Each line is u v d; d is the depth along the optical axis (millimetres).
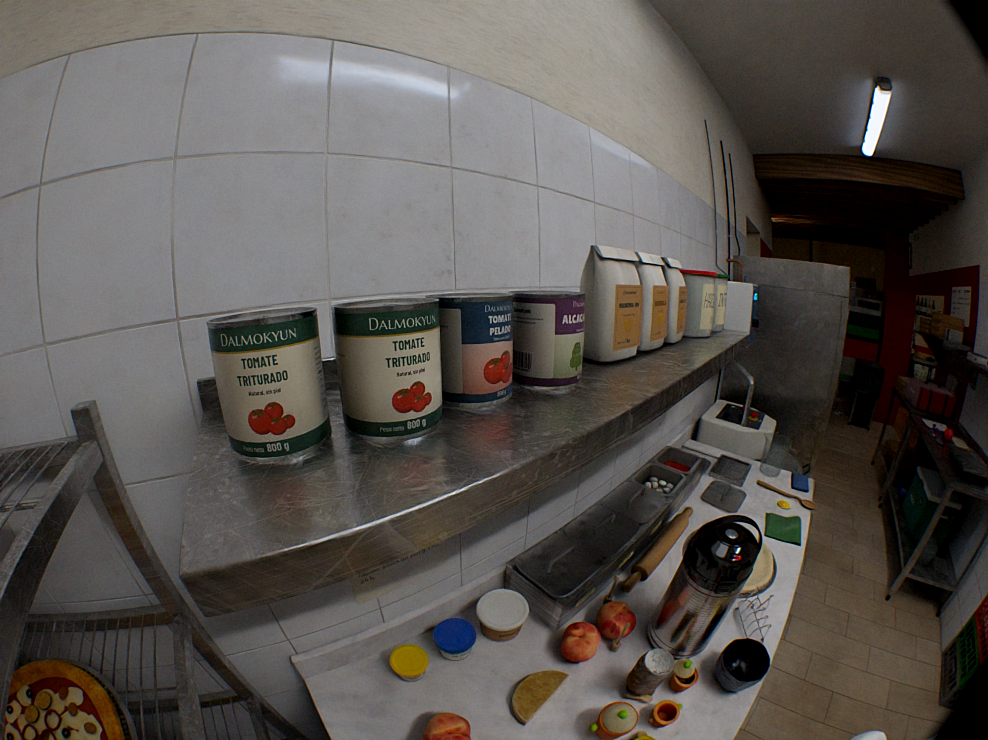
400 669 493
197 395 361
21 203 164
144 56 209
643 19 800
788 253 4605
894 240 1872
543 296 394
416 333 287
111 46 170
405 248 489
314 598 496
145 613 295
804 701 425
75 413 237
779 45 710
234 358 232
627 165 787
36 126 143
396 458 269
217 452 264
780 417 1458
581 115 655
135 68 209
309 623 496
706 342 686
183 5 206
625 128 766
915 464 1049
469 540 683
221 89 291
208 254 341
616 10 696
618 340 518
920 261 1375
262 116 334
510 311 376
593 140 691
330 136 391
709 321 737
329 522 189
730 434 1322
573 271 711
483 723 406
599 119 695
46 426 231
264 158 352
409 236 489
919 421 913
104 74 183
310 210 402
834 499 1583
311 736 532
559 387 417
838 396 3040
